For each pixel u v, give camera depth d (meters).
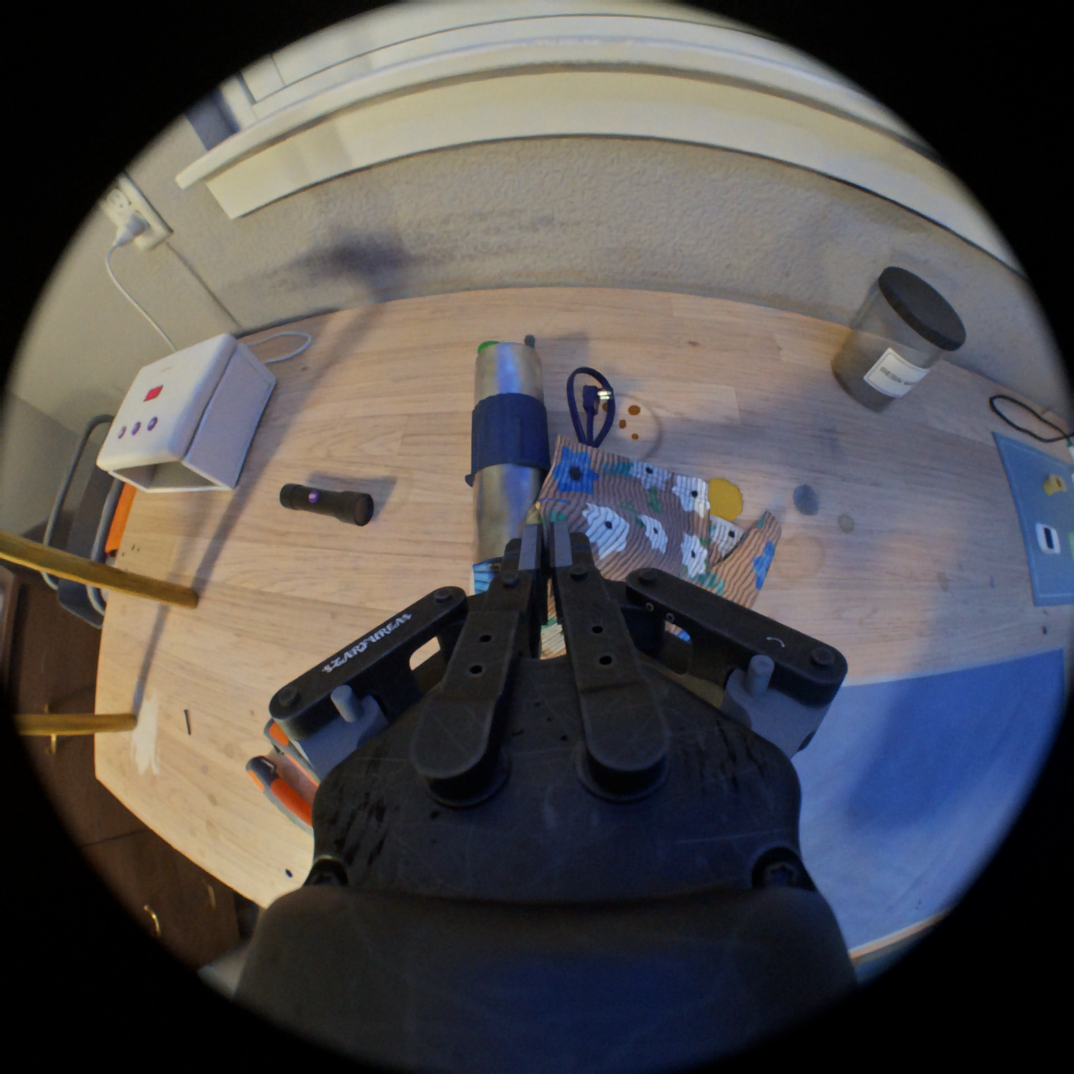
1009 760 0.150
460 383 0.309
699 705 0.059
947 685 0.190
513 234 0.290
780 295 0.305
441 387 0.310
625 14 0.105
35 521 0.478
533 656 0.103
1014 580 0.200
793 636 0.068
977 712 0.175
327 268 0.317
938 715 0.184
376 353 0.334
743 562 0.226
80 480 0.624
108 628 0.279
